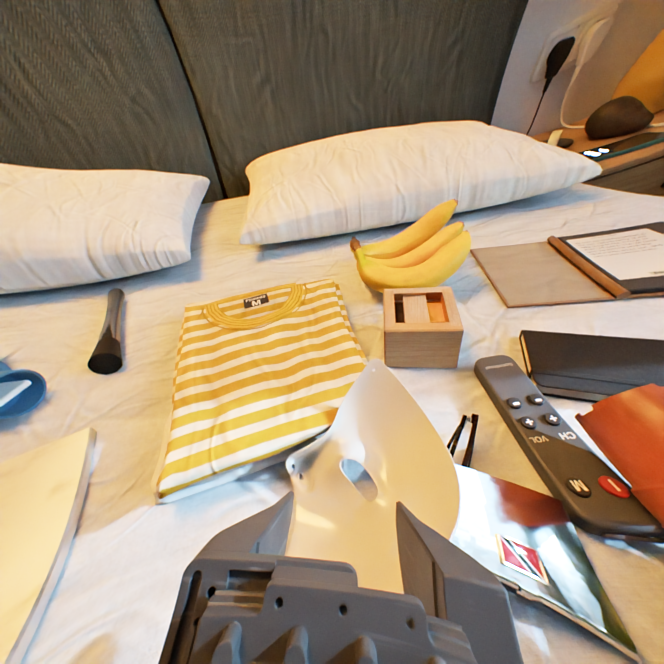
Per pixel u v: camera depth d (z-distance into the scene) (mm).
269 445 293
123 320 540
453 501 225
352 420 308
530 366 367
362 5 840
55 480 330
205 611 113
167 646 121
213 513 296
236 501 302
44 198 608
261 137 931
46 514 309
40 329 542
